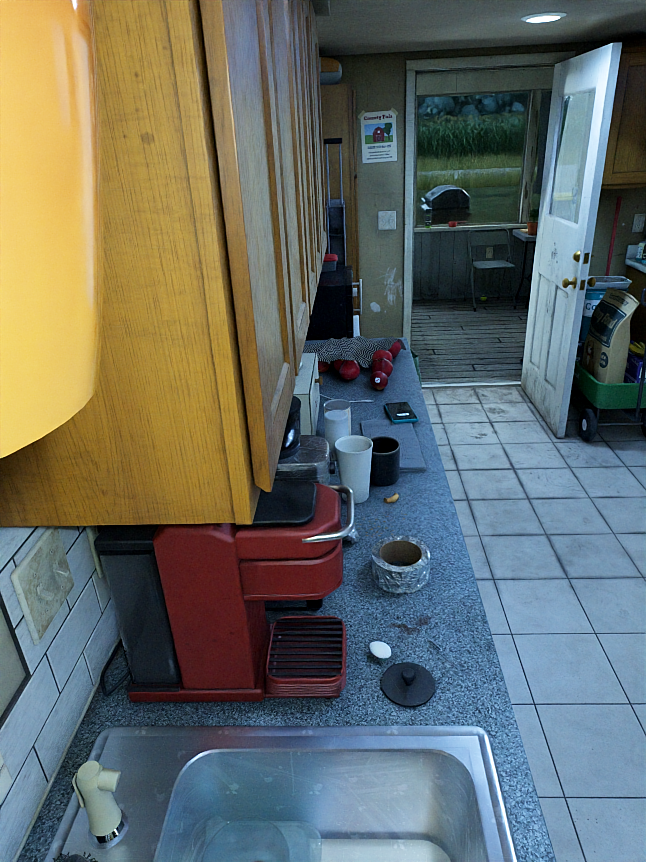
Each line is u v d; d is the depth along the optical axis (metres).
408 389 1.977
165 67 0.478
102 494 0.662
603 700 1.939
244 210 0.552
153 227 0.533
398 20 2.536
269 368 0.738
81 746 0.838
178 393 0.604
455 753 0.802
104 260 0.548
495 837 0.704
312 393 1.587
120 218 0.531
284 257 0.864
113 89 0.486
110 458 0.641
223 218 0.558
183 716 0.875
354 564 1.172
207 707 0.888
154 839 0.719
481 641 0.980
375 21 2.534
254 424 0.642
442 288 6.754
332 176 3.356
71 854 0.707
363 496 1.364
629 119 3.304
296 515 0.771
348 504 0.813
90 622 0.918
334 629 0.989
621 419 3.802
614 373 3.333
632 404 3.340
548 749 1.795
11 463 0.647
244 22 0.620
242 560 0.783
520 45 3.430
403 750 0.811
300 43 1.299
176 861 0.759
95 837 0.711
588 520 2.835
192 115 0.489
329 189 3.386
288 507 0.788
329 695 0.877
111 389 0.605
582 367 3.523
